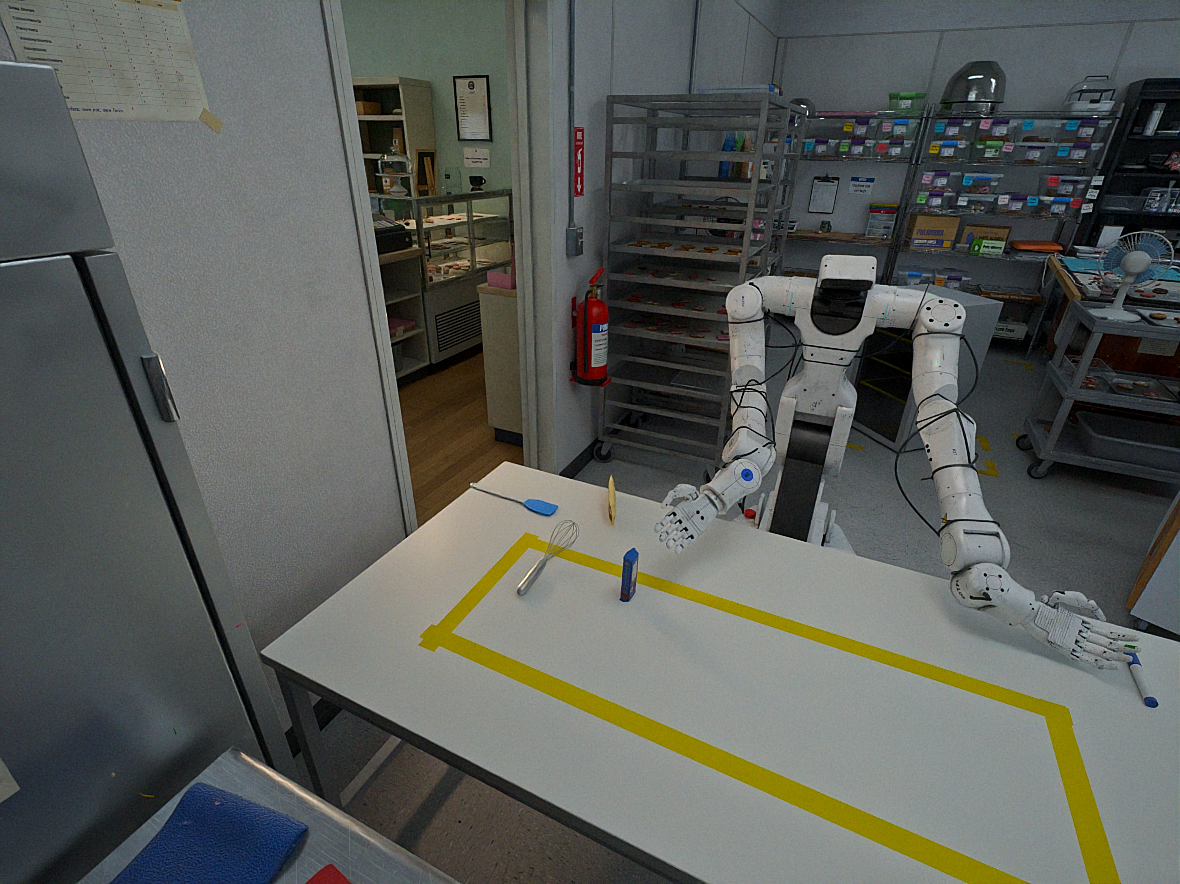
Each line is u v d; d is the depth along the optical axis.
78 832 0.603
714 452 3.339
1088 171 4.620
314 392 1.455
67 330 0.505
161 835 0.615
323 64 1.289
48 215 0.477
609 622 1.147
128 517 0.582
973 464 1.221
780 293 1.503
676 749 0.909
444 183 5.022
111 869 0.594
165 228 1.075
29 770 0.550
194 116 1.078
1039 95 4.563
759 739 0.927
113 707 0.608
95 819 0.616
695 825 0.808
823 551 1.362
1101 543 2.626
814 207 5.531
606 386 3.221
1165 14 4.114
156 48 1.002
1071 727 0.956
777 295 1.507
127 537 0.585
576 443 3.012
